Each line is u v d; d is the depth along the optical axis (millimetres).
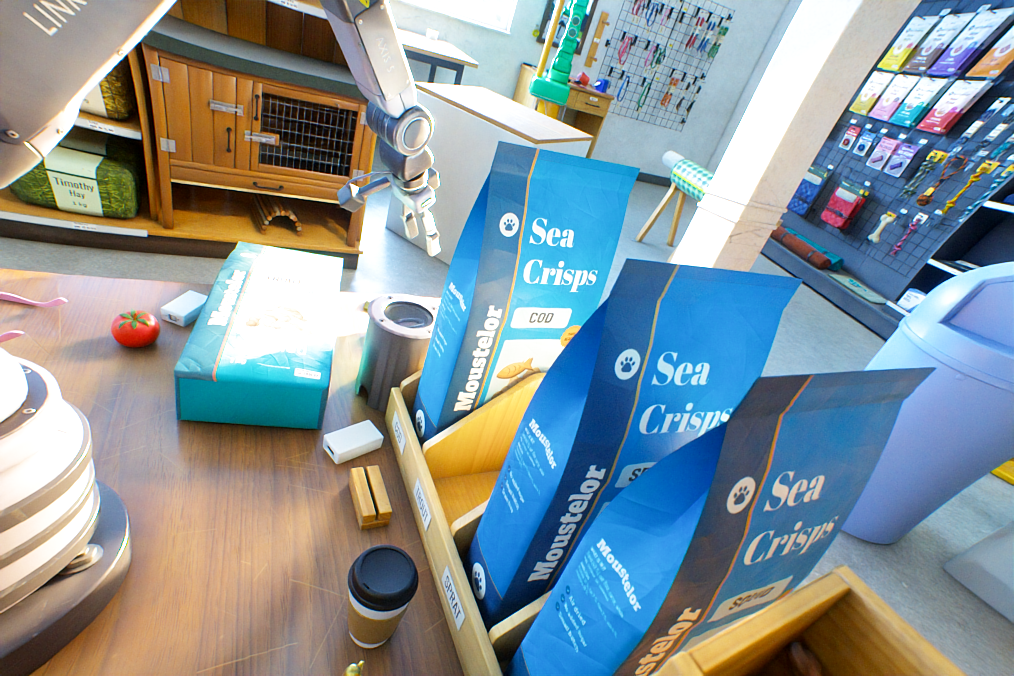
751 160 1468
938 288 1857
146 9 356
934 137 4255
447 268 2898
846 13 1261
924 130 4196
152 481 629
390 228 3075
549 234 616
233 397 697
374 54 525
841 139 4837
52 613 471
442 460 720
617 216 656
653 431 458
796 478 351
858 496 414
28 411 409
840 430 360
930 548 2148
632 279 385
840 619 234
